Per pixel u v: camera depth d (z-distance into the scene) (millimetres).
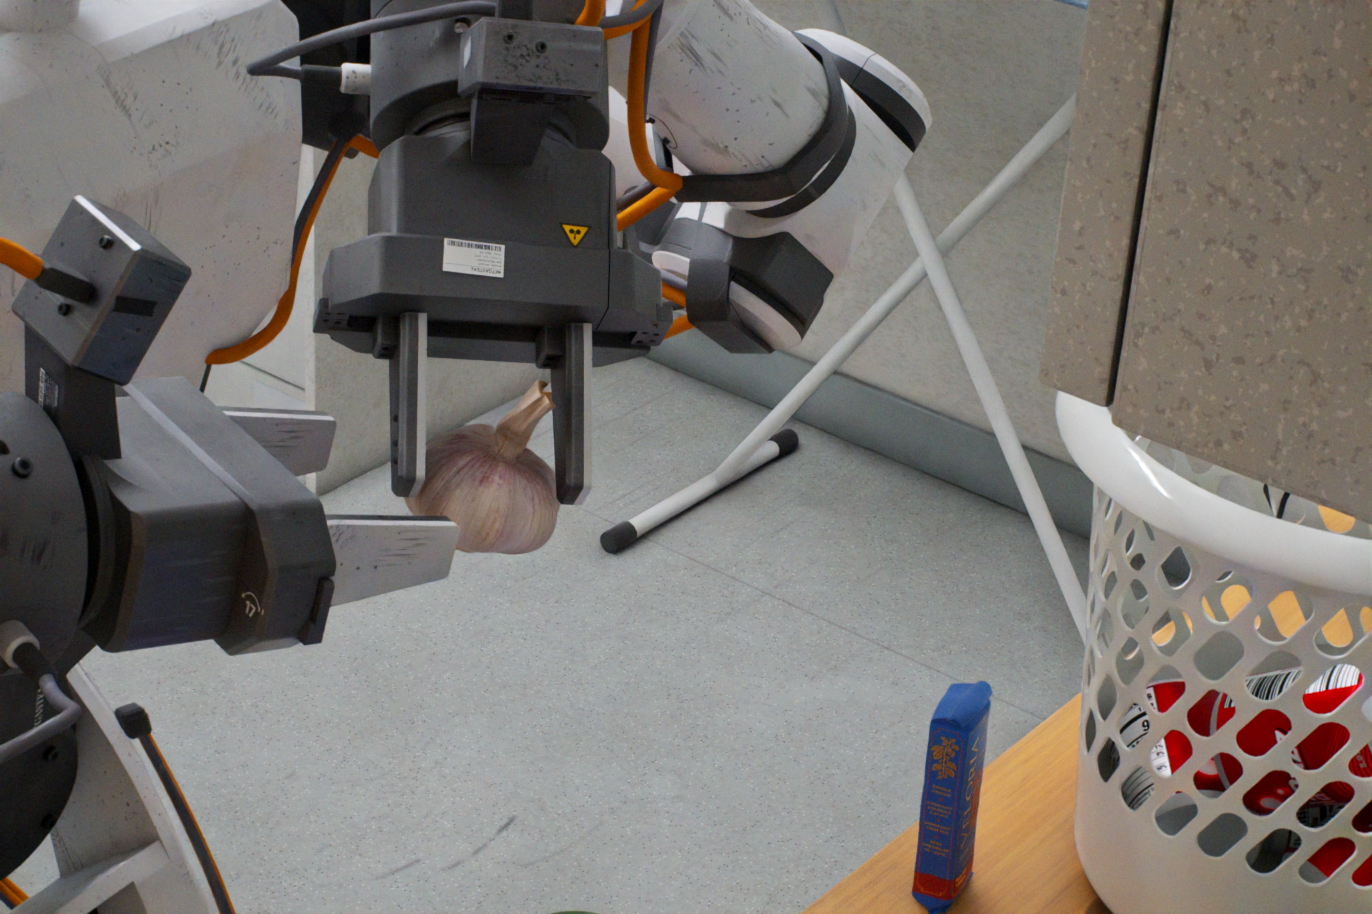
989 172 3393
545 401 951
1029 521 3516
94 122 1104
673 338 3812
